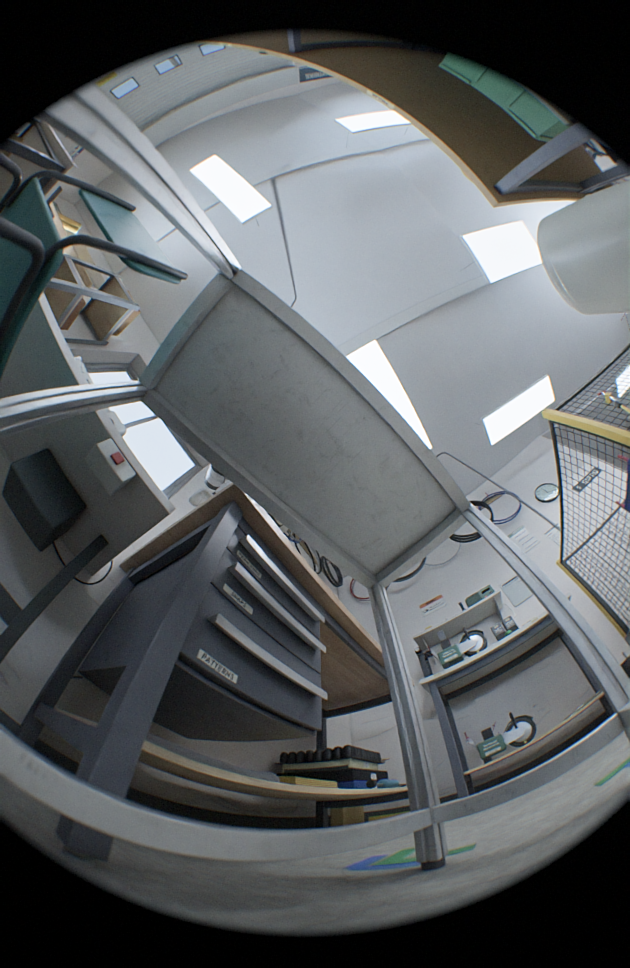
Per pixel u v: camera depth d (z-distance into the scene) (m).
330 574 2.683
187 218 0.218
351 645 0.941
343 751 0.736
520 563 0.414
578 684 0.728
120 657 0.408
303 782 0.402
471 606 1.645
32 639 0.425
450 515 0.684
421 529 0.711
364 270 2.179
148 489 0.609
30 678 0.341
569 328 2.122
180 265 2.003
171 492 1.672
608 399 0.642
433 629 1.709
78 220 1.386
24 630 0.309
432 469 0.604
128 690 0.218
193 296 2.144
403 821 0.138
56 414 0.300
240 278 0.453
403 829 0.124
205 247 0.304
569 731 0.524
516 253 1.598
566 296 0.329
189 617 0.388
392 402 2.308
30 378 0.486
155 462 1.678
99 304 1.259
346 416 0.602
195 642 0.380
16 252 0.140
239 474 0.623
